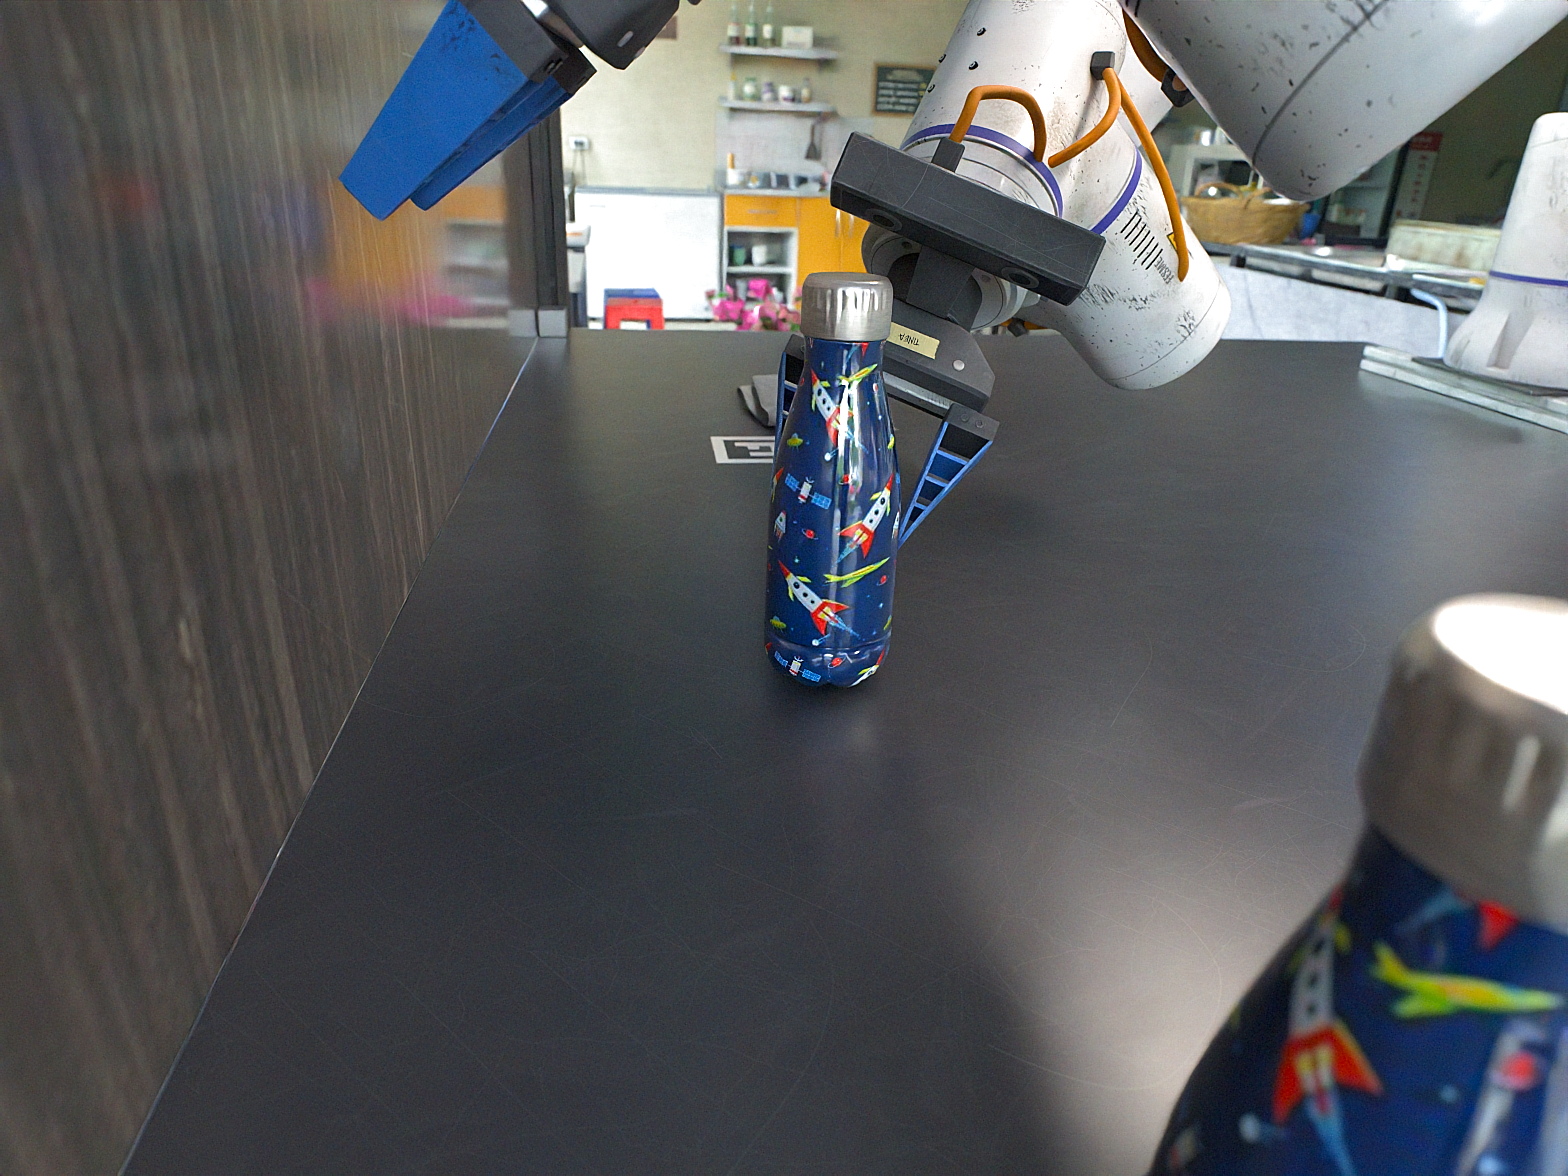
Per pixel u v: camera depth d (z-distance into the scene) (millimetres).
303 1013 303
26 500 223
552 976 321
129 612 267
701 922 346
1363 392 1225
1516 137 7972
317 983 314
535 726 457
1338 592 638
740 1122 275
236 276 342
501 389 987
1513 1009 117
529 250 1262
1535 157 1098
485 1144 266
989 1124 277
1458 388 1211
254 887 347
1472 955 118
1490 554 714
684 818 399
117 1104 254
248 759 344
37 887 223
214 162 326
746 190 6570
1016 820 406
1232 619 594
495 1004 309
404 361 585
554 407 999
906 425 986
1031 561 667
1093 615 592
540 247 1337
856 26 6862
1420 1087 123
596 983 319
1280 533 737
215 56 328
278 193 384
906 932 345
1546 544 738
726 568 636
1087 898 364
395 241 568
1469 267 2713
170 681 289
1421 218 8118
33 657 224
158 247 287
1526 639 120
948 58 554
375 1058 289
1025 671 524
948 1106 282
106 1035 250
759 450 884
